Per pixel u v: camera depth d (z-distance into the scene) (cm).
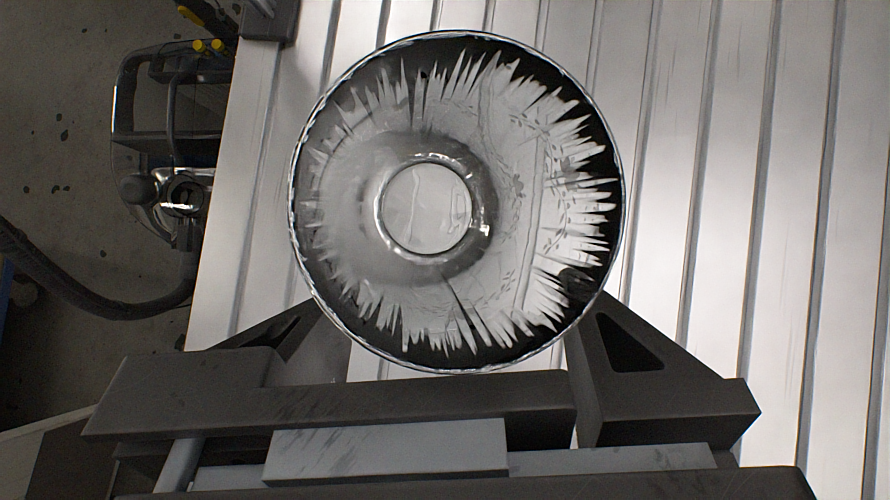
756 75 43.4
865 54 42.4
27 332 136.3
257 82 49.5
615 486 6.2
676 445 7.3
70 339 134.4
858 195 41.5
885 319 40.6
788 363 41.1
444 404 7.4
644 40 45.0
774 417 40.8
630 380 9.9
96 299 71.0
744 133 43.1
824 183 42.6
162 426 7.7
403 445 7.2
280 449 7.4
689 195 43.3
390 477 7.1
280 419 7.5
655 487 6.2
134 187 91.3
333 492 6.6
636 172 45.2
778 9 44.3
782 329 41.4
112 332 133.0
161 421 7.8
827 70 42.7
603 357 10.4
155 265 133.2
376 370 45.4
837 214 41.6
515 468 7.3
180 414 7.8
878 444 39.7
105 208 136.6
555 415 7.3
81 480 116.1
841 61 42.7
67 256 136.8
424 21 47.8
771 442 40.7
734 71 43.7
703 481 6.1
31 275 60.5
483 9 47.2
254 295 47.6
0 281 118.5
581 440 11.9
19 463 98.4
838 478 39.8
